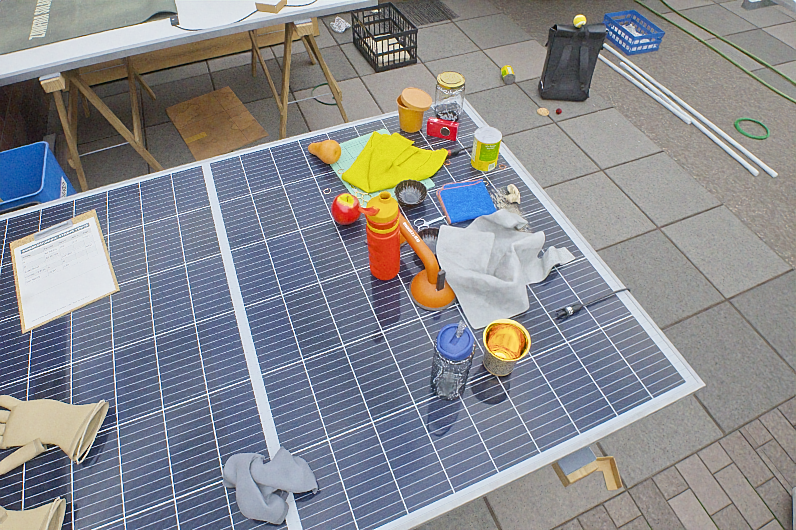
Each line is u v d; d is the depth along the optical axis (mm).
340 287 1134
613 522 1523
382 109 2900
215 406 955
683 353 1891
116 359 1018
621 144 2697
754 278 2119
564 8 3741
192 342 1044
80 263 1175
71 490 852
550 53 2754
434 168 1379
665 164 2594
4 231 1247
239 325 1071
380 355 1026
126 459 889
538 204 1302
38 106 2783
